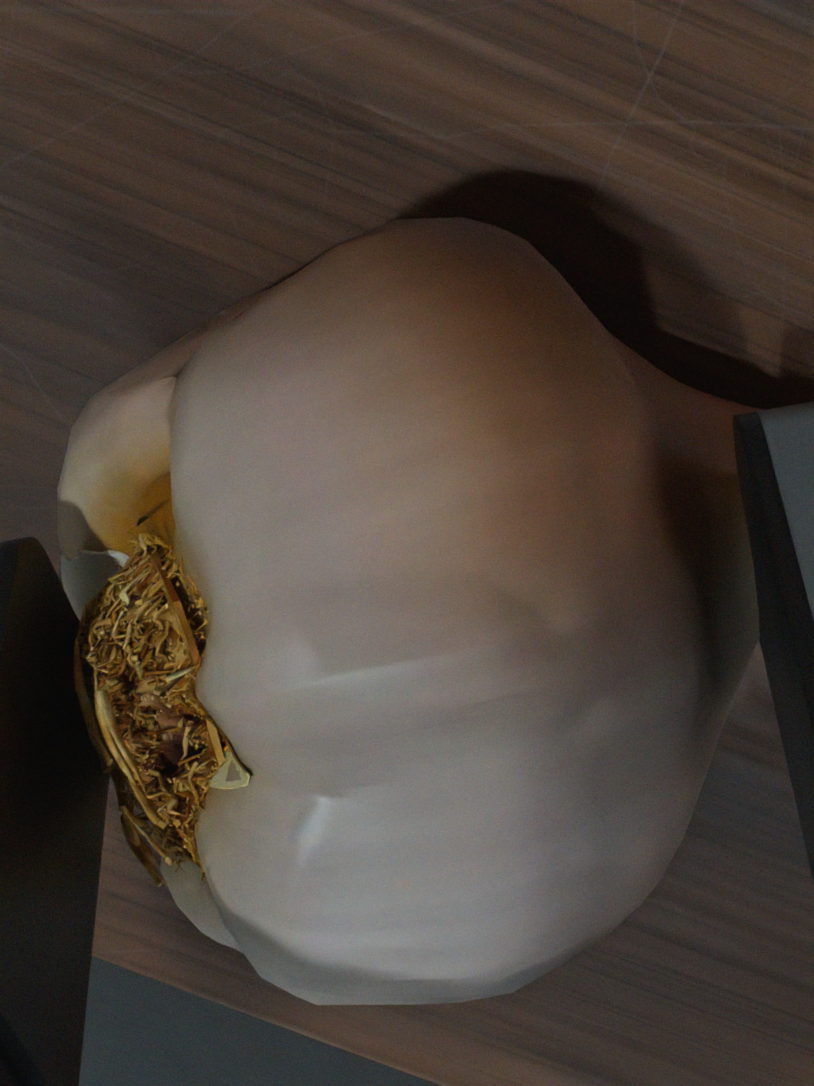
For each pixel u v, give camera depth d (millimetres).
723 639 126
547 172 146
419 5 140
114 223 155
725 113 141
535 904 118
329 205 151
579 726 113
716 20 137
